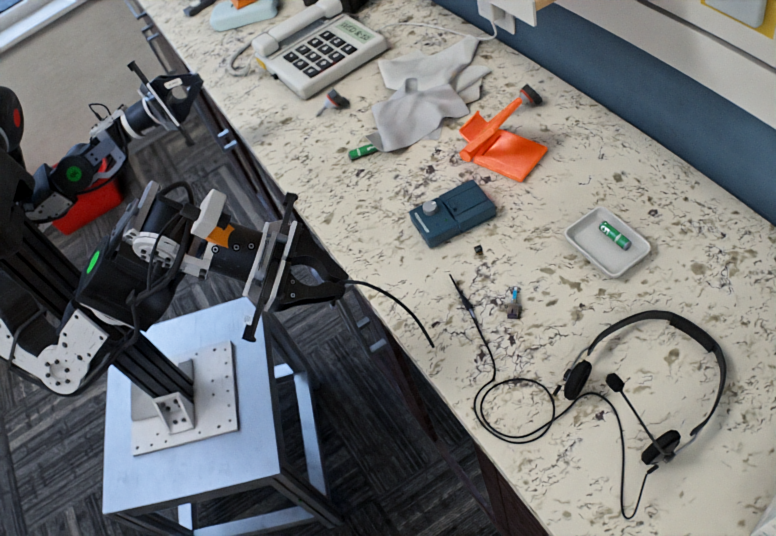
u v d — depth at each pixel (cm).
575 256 80.2
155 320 65.0
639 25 75.2
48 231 253.2
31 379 66.7
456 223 85.1
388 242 88.8
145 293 61.3
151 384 119.0
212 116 184.5
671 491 59.9
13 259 85.7
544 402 69.4
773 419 61.3
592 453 64.5
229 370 131.9
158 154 265.9
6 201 78.6
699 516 57.6
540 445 66.5
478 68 106.1
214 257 61.1
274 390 131.7
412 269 85.0
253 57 127.5
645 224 80.6
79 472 178.8
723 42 65.1
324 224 93.8
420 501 152.7
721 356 65.5
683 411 64.6
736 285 72.0
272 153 106.6
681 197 81.8
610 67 89.4
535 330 75.2
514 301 77.4
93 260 62.7
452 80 105.8
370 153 100.9
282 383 182.8
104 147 99.0
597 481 62.6
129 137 102.6
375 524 151.5
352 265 87.8
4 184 79.1
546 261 80.8
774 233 74.8
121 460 125.1
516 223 85.7
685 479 60.2
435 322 79.2
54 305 96.6
